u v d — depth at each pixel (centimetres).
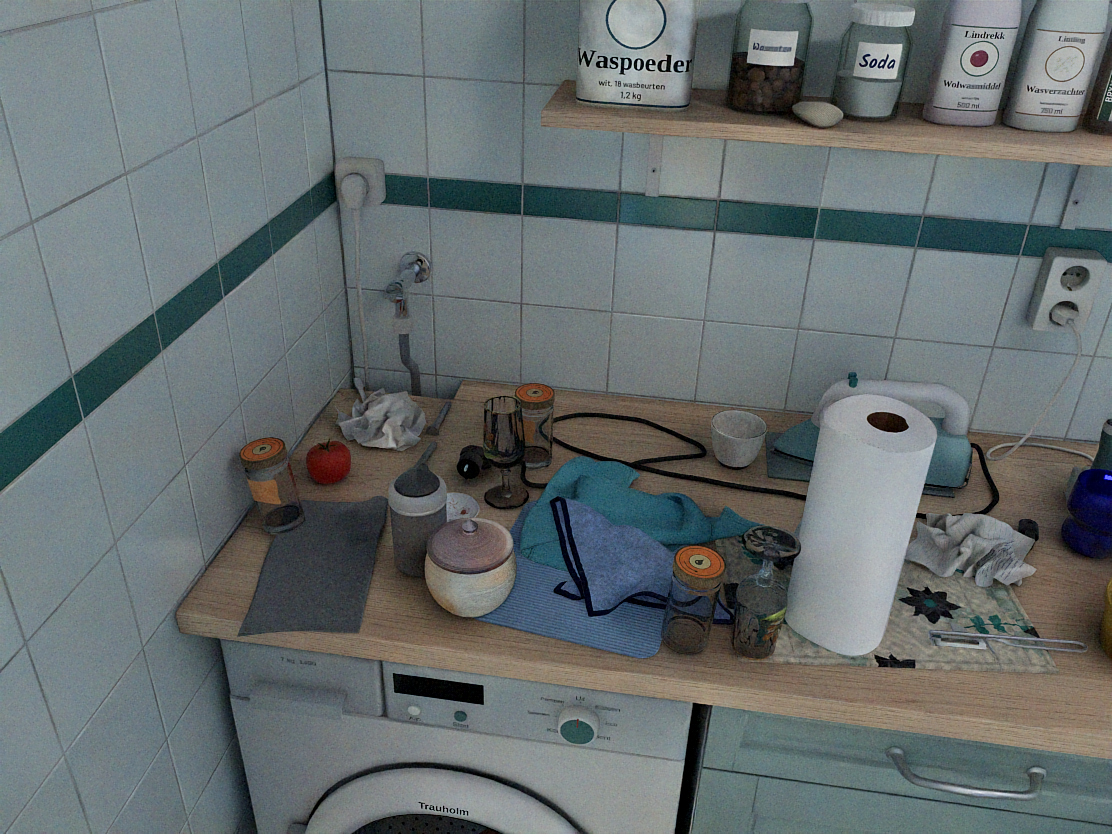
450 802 123.0
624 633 112.2
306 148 138.6
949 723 103.9
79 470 92.6
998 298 144.8
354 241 155.6
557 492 136.1
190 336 111.0
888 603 107.8
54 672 92.0
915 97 132.3
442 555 109.6
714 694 106.8
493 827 124.1
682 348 156.6
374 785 125.9
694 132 119.1
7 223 79.4
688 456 144.7
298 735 127.2
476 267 154.8
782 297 149.7
